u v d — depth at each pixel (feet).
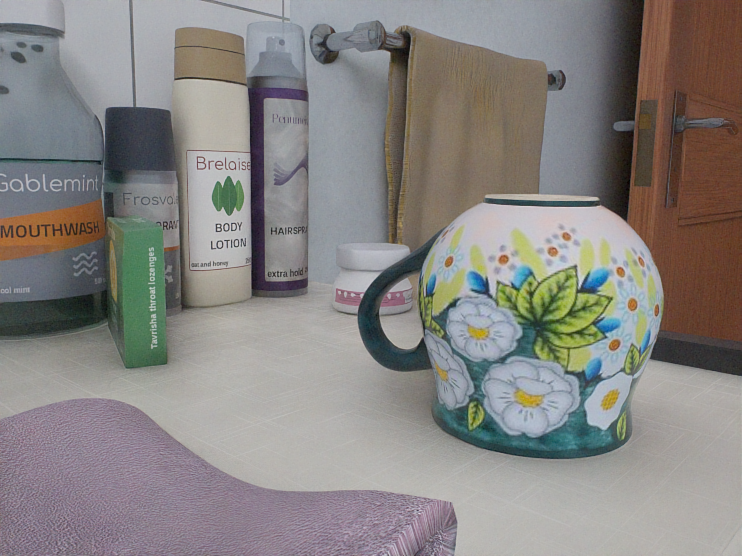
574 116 3.567
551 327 0.756
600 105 3.791
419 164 2.220
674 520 0.672
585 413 0.805
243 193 1.691
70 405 0.666
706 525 0.663
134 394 1.017
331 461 0.795
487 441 0.830
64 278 1.346
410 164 2.178
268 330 1.436
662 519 0.673
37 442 0.616
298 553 0.454
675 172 3.183
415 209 2.242
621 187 4.153
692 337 1.247
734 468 0.794
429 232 2.344
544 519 0.669
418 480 0.749
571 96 3.515
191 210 1.606
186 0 1.775
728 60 3.781
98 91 1.629
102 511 0.539
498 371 0.796
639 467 0.793
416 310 1.670
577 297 0.754
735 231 4.330
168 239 1.522
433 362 0.895
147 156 1.468
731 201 4.029
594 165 3.824
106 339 1.338
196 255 1.624
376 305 1.040
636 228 3.128
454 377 0.850
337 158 2.288
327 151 2.250
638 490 0.735
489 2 2.855
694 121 3.077
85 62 1.597
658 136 3.020
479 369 0.810
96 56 1.615
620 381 0.804
